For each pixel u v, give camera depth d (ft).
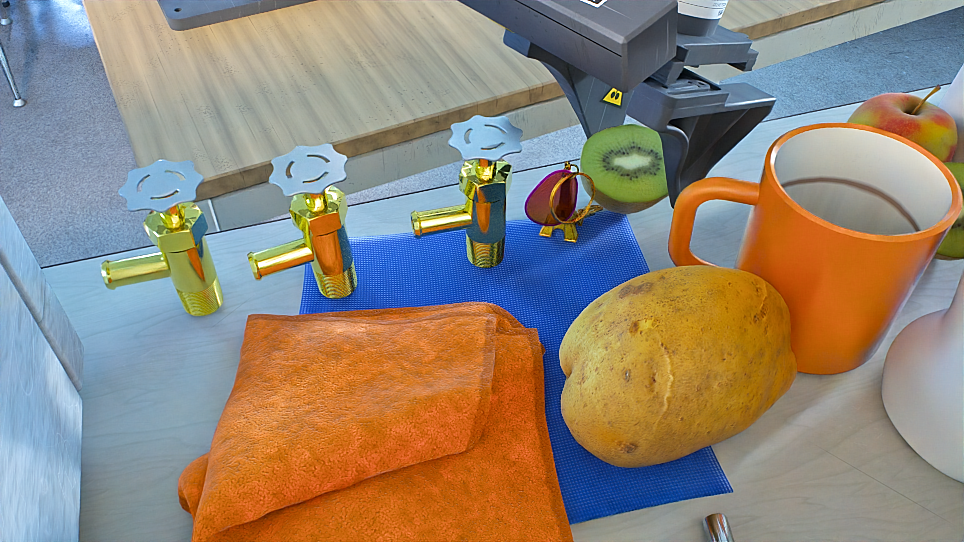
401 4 2.172
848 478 1.189
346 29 2.081
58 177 6.299
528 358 1.294
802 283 1.187
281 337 1.326
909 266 1.132
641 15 0.968
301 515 1.077
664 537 1.124
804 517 1.146
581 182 1.657
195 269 1.325
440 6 2.165
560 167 1.691
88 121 6.812
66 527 1.028
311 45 2.026
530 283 1.456
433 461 1.158
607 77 1.014
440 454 1.145
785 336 1.166
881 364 1.334
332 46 2.023
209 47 2.018
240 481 1.061
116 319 1.399
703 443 1.111
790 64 7.451
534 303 1.422
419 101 1.857
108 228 5.898
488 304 1.395
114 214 6.004
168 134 1.767
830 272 1.148
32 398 1.011
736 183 1.226
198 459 1.160
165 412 1.266
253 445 1.108
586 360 1.099
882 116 1.524
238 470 1.073
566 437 1.232
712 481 1.179
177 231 1.258
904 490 1.176
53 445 1.048
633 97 1.197
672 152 1.348
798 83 7.233
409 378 1.223
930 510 1.154
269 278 1.467
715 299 1.094
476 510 1.110
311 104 1.848
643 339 1.063
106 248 5.753
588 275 1.468
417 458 1.128
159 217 1.281
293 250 1.337
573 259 1.497
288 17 2.122
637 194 1.493
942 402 1.133
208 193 1.686
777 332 1.137
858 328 1.220
